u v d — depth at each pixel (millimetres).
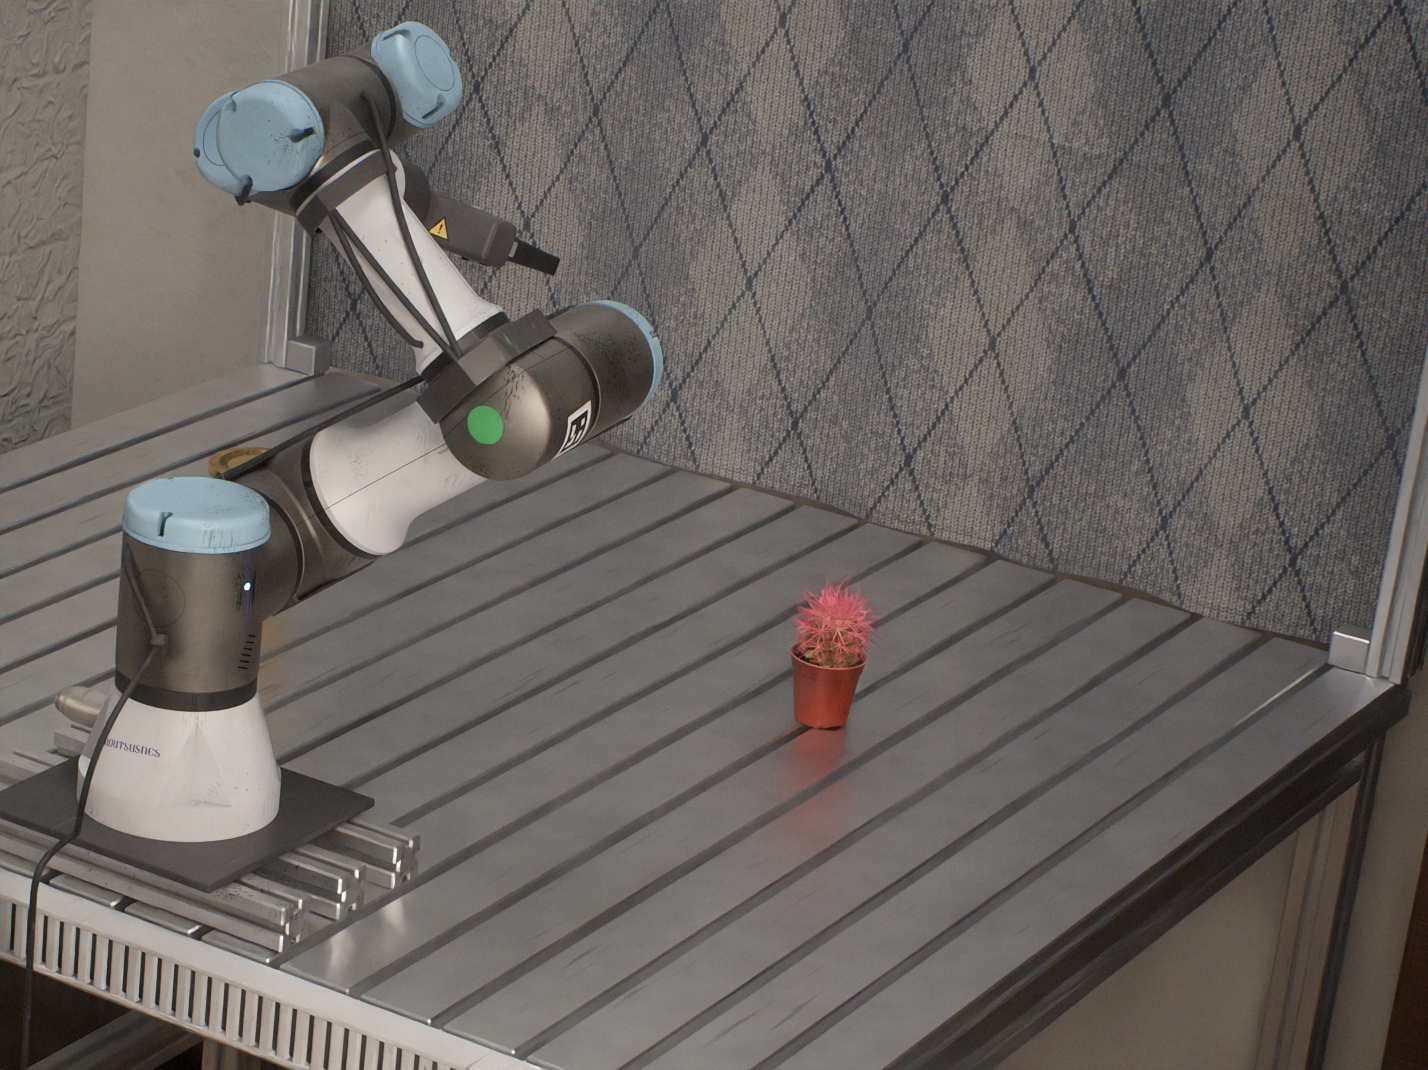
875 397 3254
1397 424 3032
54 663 2849
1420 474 2992
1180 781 2829
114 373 4002
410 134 2475
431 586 3058
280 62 3433
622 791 2725
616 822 2676
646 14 3275
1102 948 2634
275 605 2520
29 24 3816
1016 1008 2528
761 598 3096
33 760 2620
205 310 3915
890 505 3271
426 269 2371
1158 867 2696
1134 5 3041
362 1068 2386
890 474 3263
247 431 3359
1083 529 3195
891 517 3274
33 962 2469
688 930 2530
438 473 2503
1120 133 3076
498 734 2799
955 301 3192
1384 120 2966
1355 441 3051
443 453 2494
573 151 3357
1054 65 3094
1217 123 3040
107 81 3904
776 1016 2429
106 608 2956
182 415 3383
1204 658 3059
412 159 3443
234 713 2500
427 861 2592
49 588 2984
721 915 2555
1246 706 2974
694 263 3309
